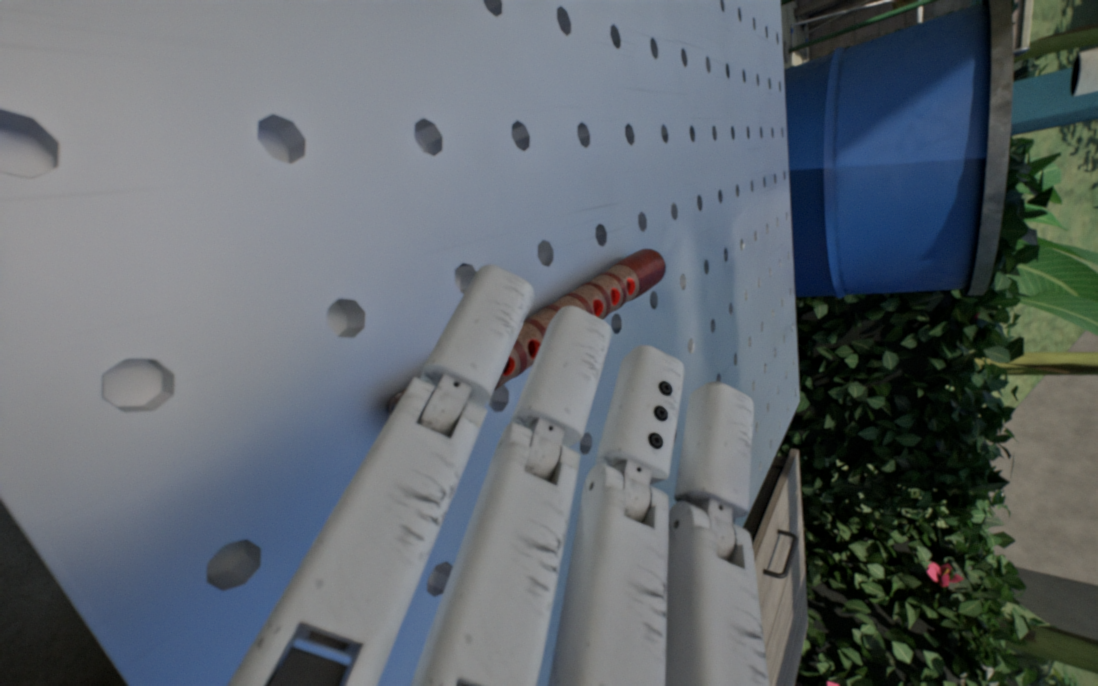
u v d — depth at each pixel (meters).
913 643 1.483
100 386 0.098
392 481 0.066
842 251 0.914
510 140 0.194
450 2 0.168
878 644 1.505
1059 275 3.147
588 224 0.242
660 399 0.097
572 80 0.227
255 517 0.122
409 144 0.156
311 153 0.131
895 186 0.806
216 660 0.116
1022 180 1.269
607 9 0.250
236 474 0.119
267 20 0.121
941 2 4.085
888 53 0.827
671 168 0.320
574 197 0.231
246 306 0.119
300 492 0.131
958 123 0.737
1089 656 2.567
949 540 1.758
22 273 0.089
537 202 0.209
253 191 0.120
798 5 4.243
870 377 1.682
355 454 0.144
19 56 0.088
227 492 0.117
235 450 0.118
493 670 0.057
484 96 0.182
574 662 0.064
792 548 0.907
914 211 0.808
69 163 0.094
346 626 0.054
